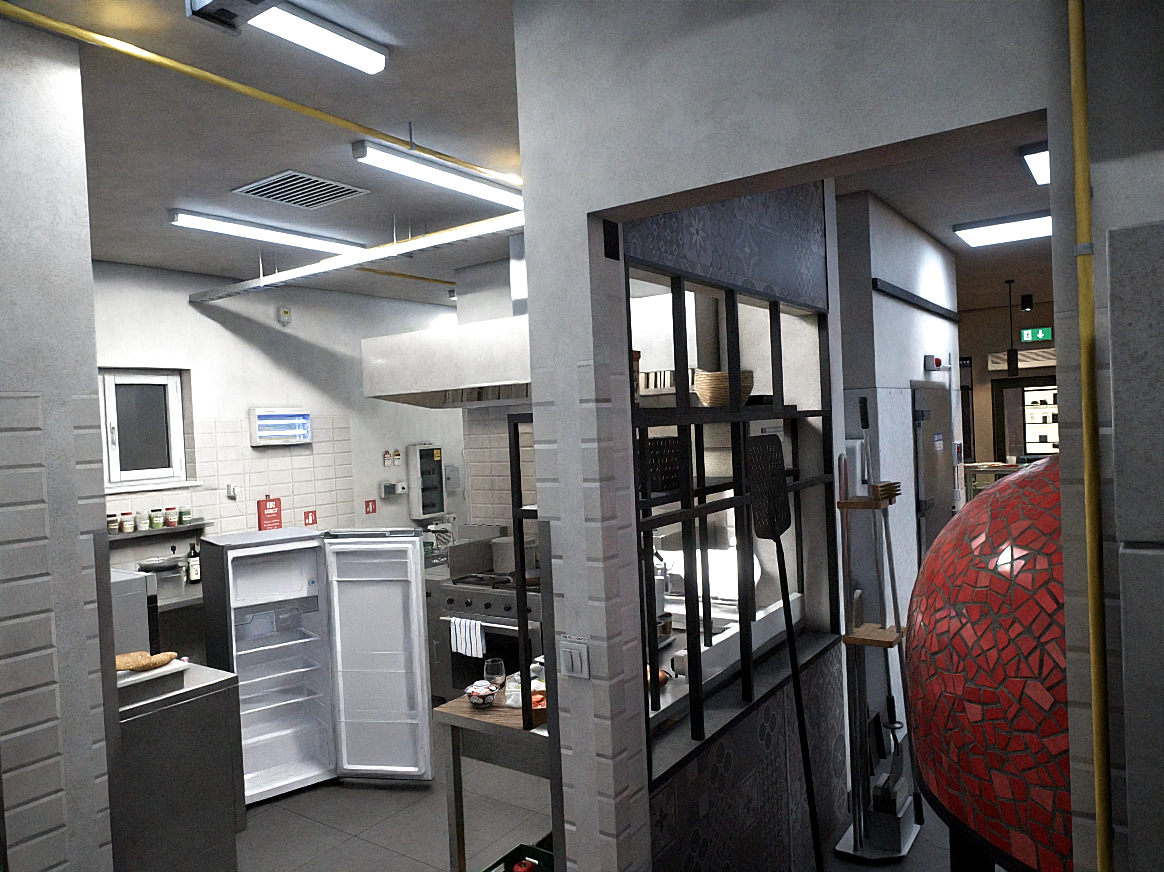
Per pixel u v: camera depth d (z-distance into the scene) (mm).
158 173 3486
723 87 1786
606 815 2054
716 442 3446
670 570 3961
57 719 2238
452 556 5224
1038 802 1734
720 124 1793
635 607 2147
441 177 3551
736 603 3488
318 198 3958
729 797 2701
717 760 2635
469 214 4394
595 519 2033
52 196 2263
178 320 5478
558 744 2131
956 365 6153
